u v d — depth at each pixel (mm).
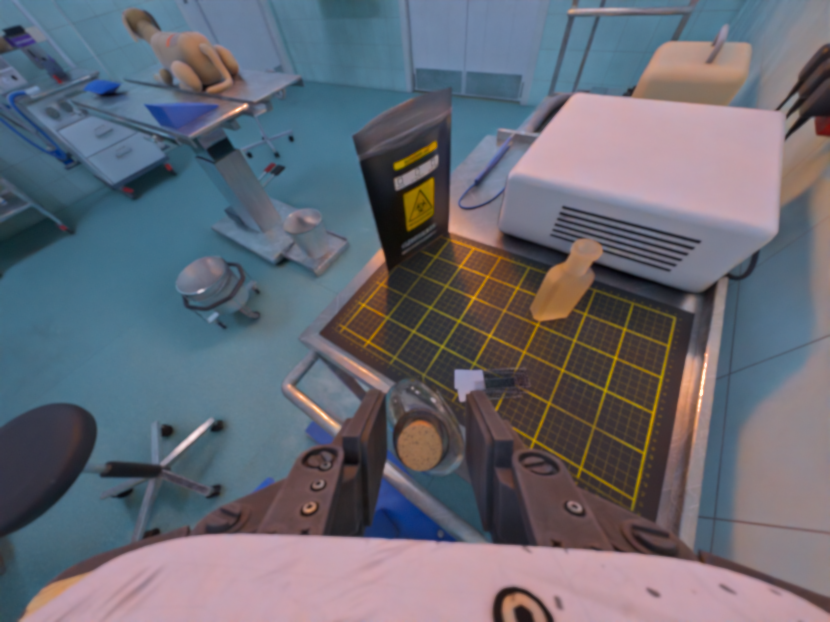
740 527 268
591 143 401
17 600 985
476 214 528
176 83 1337
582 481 278
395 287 449
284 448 1158
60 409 770
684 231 318
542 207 397
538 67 2344
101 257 2096
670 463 279
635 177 347
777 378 306
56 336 1691
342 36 3084
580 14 1113
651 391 316
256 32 3323
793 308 329
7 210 2069
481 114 2611
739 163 337
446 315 407
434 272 456
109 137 2249
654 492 266
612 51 2043
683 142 374
